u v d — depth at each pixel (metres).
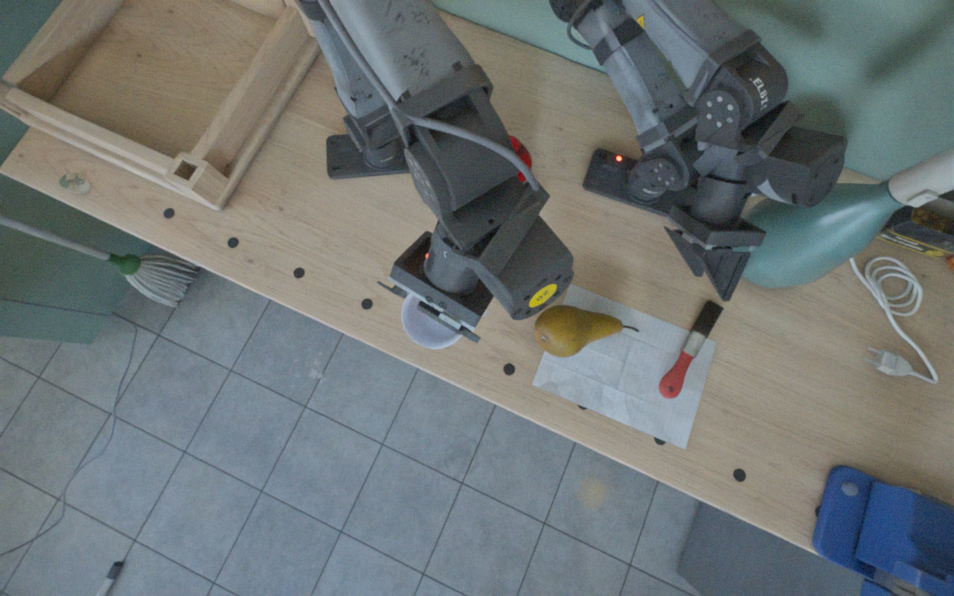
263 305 1.511
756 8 0.537
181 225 0.666
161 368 1.463
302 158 0.691
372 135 0.558
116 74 0.697
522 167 0.276
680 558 1.348
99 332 1.487
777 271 0.589
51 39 0.653
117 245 1.413
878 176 0.688
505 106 0.714
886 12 0.484
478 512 1.373
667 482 0.591
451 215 0.303
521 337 0.632
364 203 0.676
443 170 0.260
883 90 0.563
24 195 1.101
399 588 1.326
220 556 1.342
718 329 0.636
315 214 0.671
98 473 1.391
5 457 1.399
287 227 0.666
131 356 1.471
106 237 1.364
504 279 0.296
